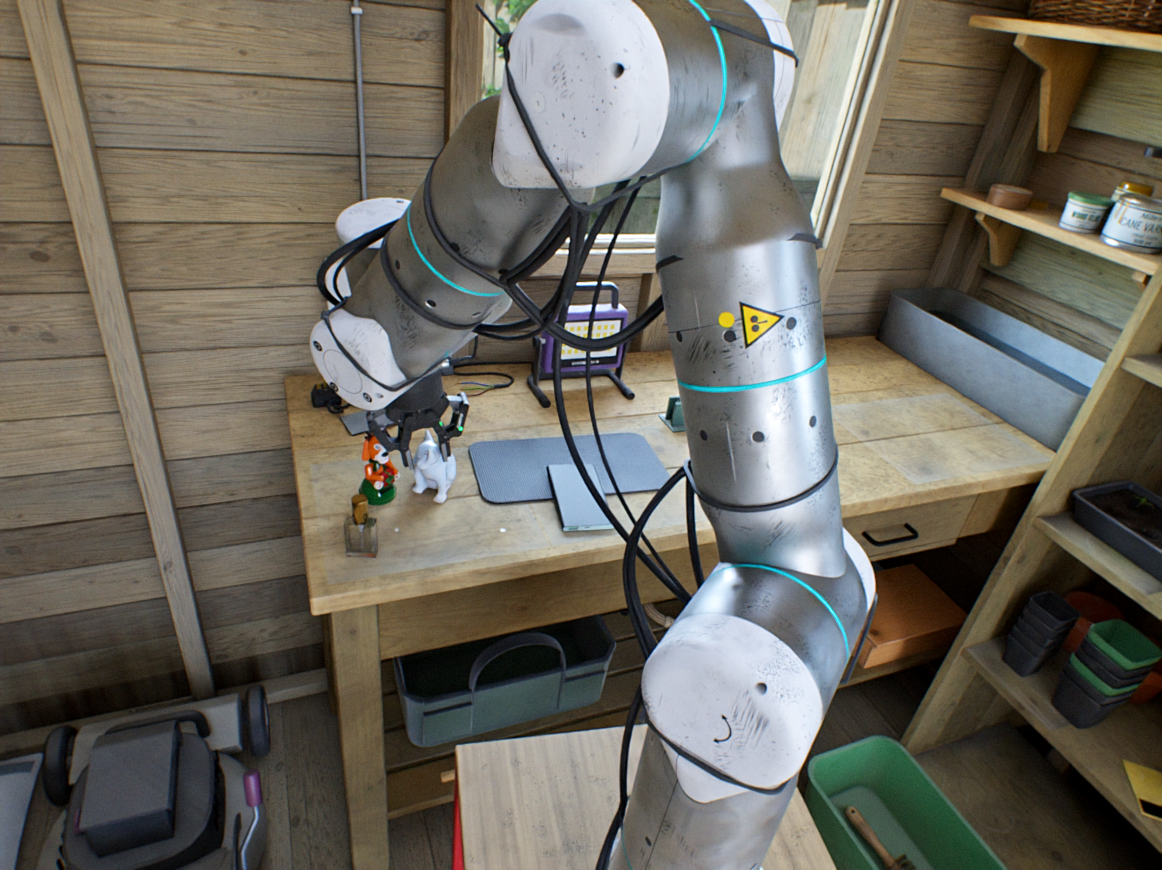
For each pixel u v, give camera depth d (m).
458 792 0.824
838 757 1.623
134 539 1.435
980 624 1.481
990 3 1.505
